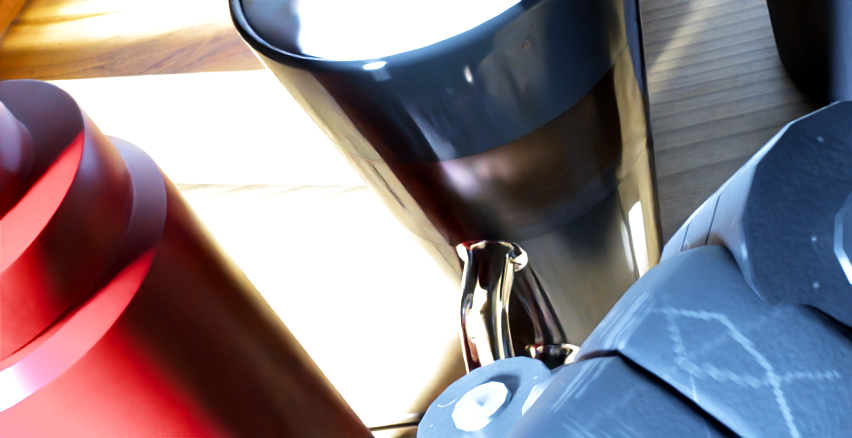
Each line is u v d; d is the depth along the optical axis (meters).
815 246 0.055
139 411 0.154
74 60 0.471
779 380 0.052
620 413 0.052
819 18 0.295
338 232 0.361
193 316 0.158
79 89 0.376
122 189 0.152
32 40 0.495
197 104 0.355
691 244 0.064
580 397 0.053
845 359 0.053
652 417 0.052
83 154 0.145
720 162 0.324
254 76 0.345
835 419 0.052
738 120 0.332
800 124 0.057
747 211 0.055
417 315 0.327
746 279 0.055
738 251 0.056
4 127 0.143
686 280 0.056
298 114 0.343
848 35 0.293
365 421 0.309
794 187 0.056
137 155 0.165
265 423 0.176
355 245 0.355
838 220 0.055
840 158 0.057
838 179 0.056
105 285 0.147
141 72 0.446
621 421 0.052
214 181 0.393
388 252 0.348
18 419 0.144
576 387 0.054
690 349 0.053
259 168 0.377
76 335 0.144
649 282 0.058
